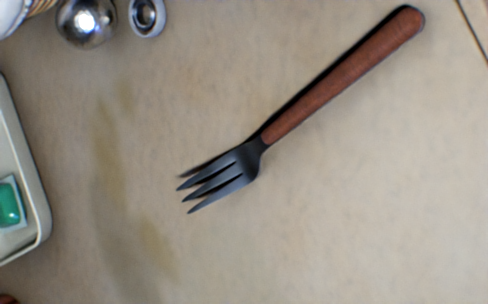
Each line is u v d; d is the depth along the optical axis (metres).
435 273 0.399
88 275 0.620
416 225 0.402
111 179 0.576
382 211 0.415
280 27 0.441
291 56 0.439
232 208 0.493
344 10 0.409
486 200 0.373
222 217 0.501
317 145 0.437
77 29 0.509
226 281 0.509
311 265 0.456
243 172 0.476
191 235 0.525
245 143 0.469
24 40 0.623
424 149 0.391
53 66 0.602
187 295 0.539
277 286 0.478
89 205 0.602
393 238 0.413
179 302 0.547
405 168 0.400
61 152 0.615
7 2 0.497
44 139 0.629
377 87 0.403
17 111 0.650
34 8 0.546
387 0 0.390
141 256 0.568
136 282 0.577
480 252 0.380
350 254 0.435
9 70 0.647
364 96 0.410
